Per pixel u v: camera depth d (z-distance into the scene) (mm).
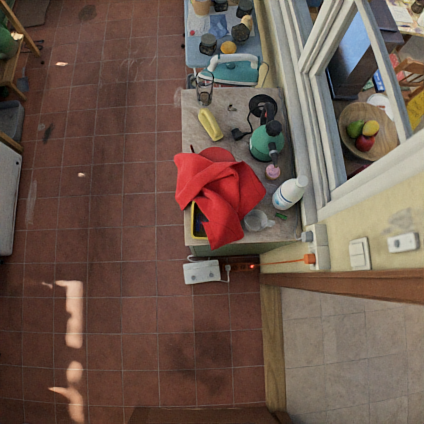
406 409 1698
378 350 1802
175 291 1904
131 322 1858
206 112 1103
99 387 1760
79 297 1894
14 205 1969
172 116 2193
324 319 1856
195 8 1291
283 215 1083
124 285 1912
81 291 1902
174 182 2073
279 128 965
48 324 1850
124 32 2392
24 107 2227
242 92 1220
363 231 658
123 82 2267
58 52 2352
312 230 883
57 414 1713
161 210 2027
